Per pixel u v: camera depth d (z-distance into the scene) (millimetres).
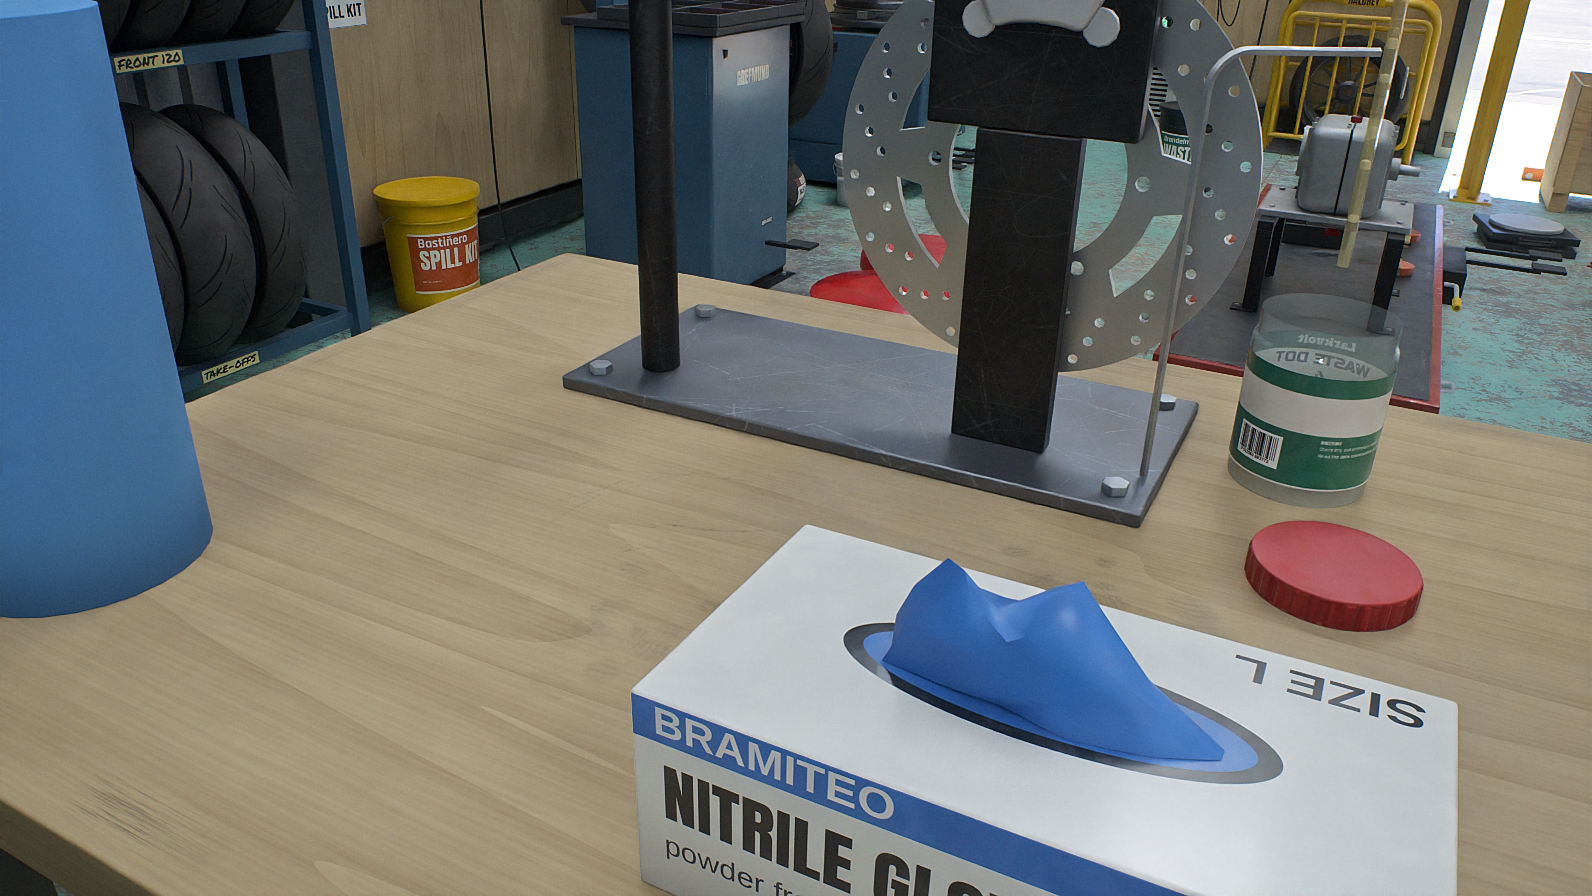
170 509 568
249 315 2814
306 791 442
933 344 895
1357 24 6207
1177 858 307
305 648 525
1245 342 2921
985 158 646
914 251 713
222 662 514
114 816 427
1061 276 651
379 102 3559
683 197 3559
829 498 665
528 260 4134
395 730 476
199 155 2519
